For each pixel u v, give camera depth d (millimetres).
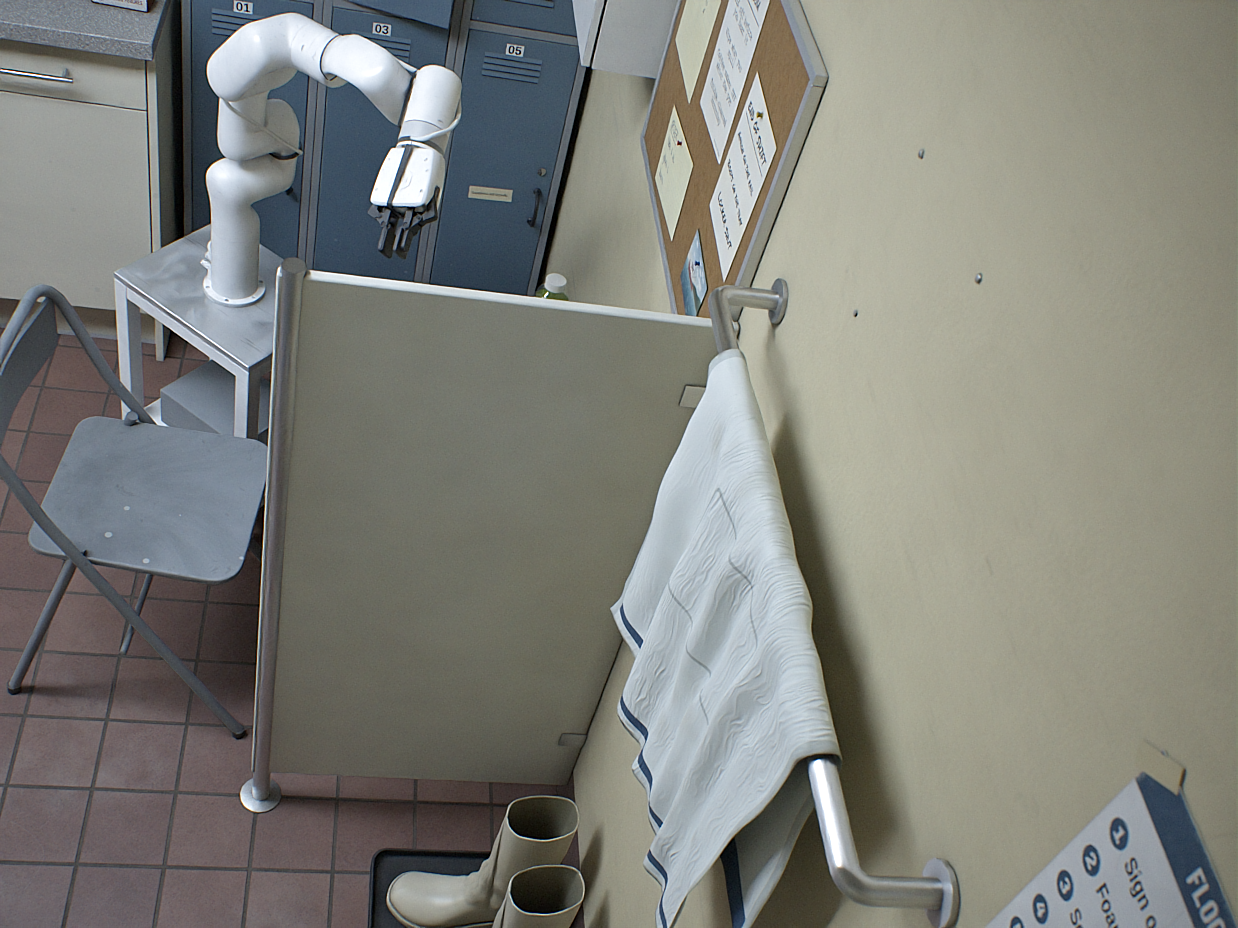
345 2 2885
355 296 1681
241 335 2631
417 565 2079
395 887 2433
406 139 2033
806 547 1466
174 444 2539
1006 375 1068
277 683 2281
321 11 2896
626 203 2571
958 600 1113
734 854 1417
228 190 2489
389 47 2969
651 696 1657
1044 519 993
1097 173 965
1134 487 887
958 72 1204
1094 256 959
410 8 2863
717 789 1398
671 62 2250
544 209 3321
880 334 1321
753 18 1799
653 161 2315
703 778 1437
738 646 1363
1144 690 857
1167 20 899
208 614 2828
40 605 2754
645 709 1678
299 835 2521
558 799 2273
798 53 1604
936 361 1194
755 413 1443
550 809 2299
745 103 1802
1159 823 827
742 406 1445
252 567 2939
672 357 1798
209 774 2569
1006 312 1077
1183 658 822
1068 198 1001
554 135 3167
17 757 2510
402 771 2521
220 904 2396
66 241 3046
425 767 2517
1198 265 842
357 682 2297
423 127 2019
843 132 1471
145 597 2583
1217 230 827
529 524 2028
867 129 1404
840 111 1486
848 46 1480
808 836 1385
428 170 2000
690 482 1557
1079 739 923
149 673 2697
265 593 2099
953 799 1090
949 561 1135
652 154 2327
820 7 1583
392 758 2485
